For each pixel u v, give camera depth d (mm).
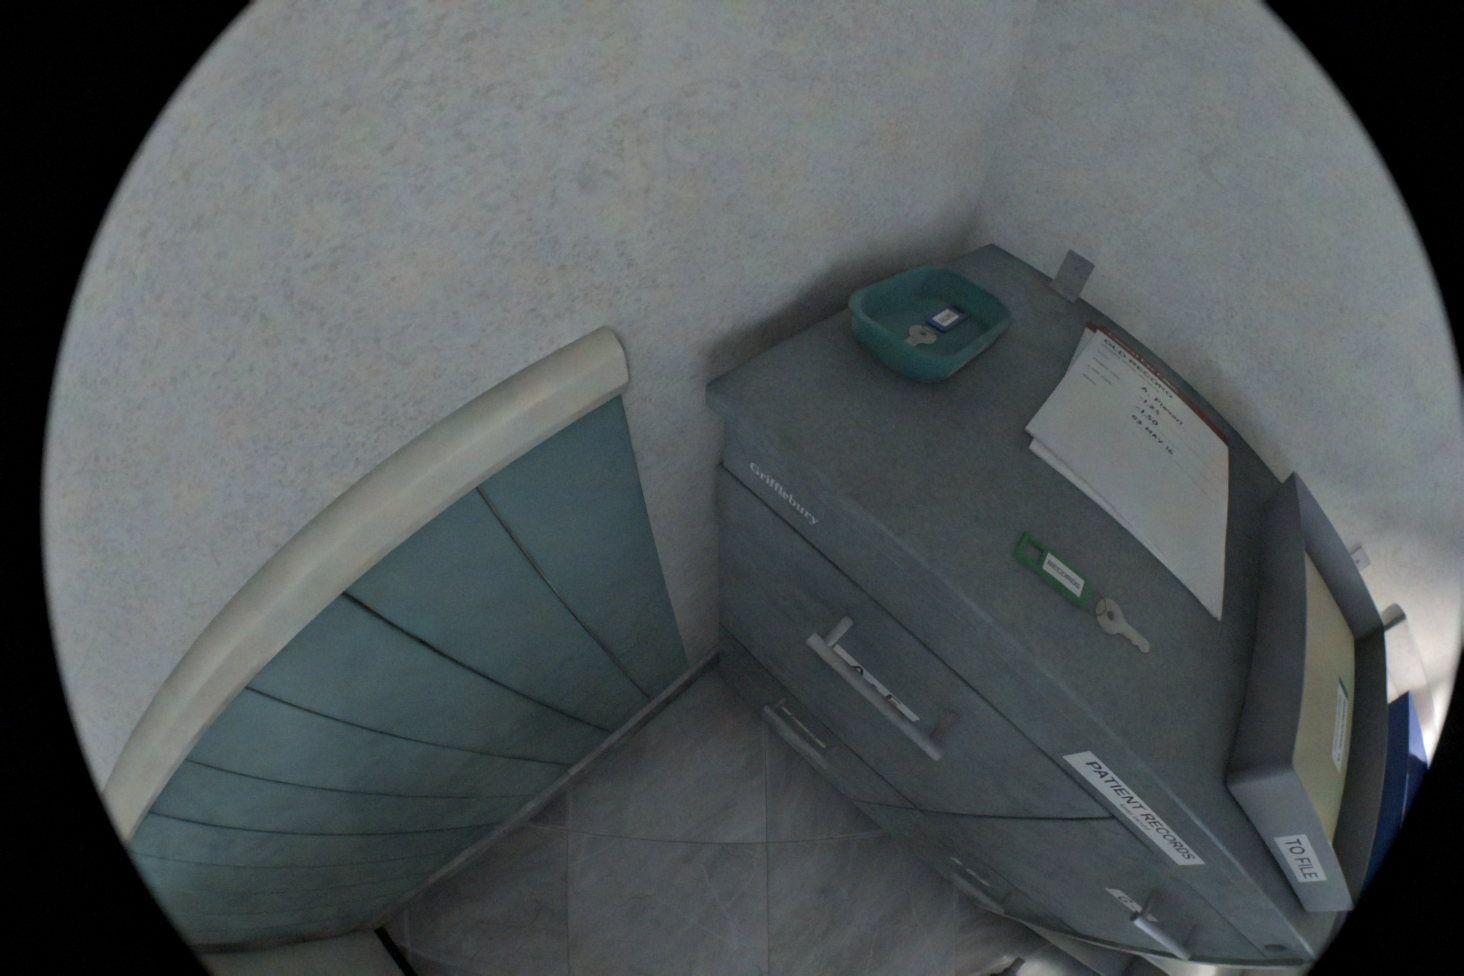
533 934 644
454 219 135
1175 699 183
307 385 124
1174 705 181
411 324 151
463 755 413
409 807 380
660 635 647
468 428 199
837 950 691
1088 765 205
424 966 512
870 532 245
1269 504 267
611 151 164
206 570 107
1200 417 340
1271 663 167
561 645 436
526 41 96
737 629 606
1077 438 285
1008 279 430
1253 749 138
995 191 443
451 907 635
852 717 476
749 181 235
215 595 115
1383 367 129
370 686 241
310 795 223
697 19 129
